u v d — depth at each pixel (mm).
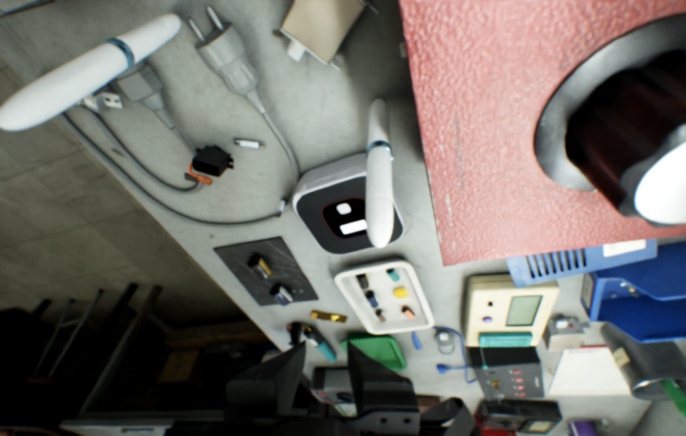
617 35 140
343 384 691
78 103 313
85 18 286
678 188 129
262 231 449
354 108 316
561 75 153
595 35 141
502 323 484
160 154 377
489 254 238
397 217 356
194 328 1974
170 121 334
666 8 132
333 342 648
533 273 378
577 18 137
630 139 133
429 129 176
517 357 555
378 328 561
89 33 294
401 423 177
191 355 1920
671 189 129
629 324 434
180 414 1312
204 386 1901
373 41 275
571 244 224
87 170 1424
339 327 605
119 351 1703
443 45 149
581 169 165
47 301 2266
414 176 362
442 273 470
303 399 1813
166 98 329
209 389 1931
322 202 352
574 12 136
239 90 287
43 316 2466
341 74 296
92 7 279
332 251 405
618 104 140
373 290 511
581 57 147
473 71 155
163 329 2408
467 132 176
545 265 367
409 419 176
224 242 473
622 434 825
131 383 2354
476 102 165
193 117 341
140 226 1643
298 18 243
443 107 168
